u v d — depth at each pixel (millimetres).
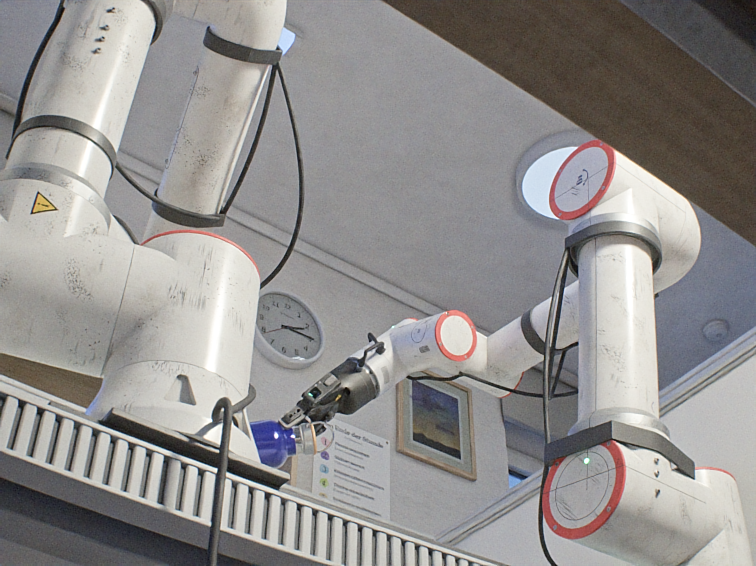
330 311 3656
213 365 766
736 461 1742
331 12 3027
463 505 3503
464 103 3286
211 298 804
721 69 391
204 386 742
